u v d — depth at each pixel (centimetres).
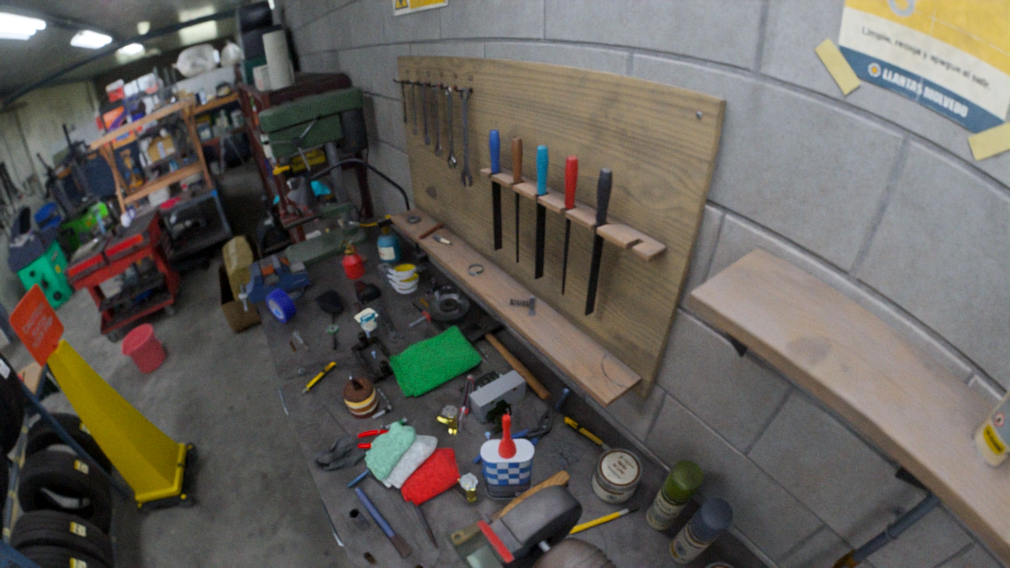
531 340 91.3
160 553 141.2
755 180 47.1
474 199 107.9
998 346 24.4
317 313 137.5
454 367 113.2
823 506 54.1
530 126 76.9
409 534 80.1
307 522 164.6
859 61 28.0
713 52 42.7
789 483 59.6
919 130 25.9
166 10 298.7
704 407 72.2
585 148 67.9
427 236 127.3
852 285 40.8
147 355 227.9
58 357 101.2
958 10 14.8
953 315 29.3
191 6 327.9
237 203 467.1
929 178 27.1
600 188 63.2
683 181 54.7
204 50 501.9
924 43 20.4
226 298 285.7
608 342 86.0
